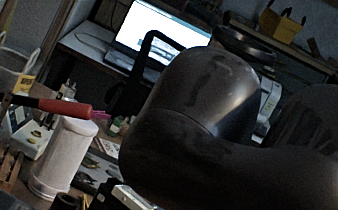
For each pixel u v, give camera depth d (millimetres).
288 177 495
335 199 492
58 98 1488
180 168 520
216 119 548
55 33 2858
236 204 509
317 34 5200
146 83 2977
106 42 3305
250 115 569
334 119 518
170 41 2787
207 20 4241
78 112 1122
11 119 1403
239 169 504
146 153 534
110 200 1133
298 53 4743
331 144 505
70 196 1190
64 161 1271
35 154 1397
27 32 2864
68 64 3553
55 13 2842
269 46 5179
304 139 509
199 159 515
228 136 553
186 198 531
